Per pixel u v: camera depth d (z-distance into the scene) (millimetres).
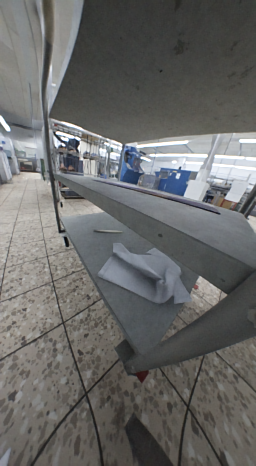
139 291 354
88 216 872
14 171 4459
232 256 70
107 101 321
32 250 753
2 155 2568
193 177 3987
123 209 153
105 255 491
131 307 306
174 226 104
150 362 139
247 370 341
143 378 248
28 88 3014
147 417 241
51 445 198
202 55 149
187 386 300
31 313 423
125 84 242
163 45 147
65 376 288
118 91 270
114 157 11222
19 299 459
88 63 195
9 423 209
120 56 174
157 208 164
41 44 2031
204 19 118
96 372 309
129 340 241
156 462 128
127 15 125
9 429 205
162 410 253
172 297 353
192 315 527
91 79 238
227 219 195
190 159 8429
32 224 1070
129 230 765
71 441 203
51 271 632
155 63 177
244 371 338
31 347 330
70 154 1552
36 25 1785
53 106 378
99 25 137
